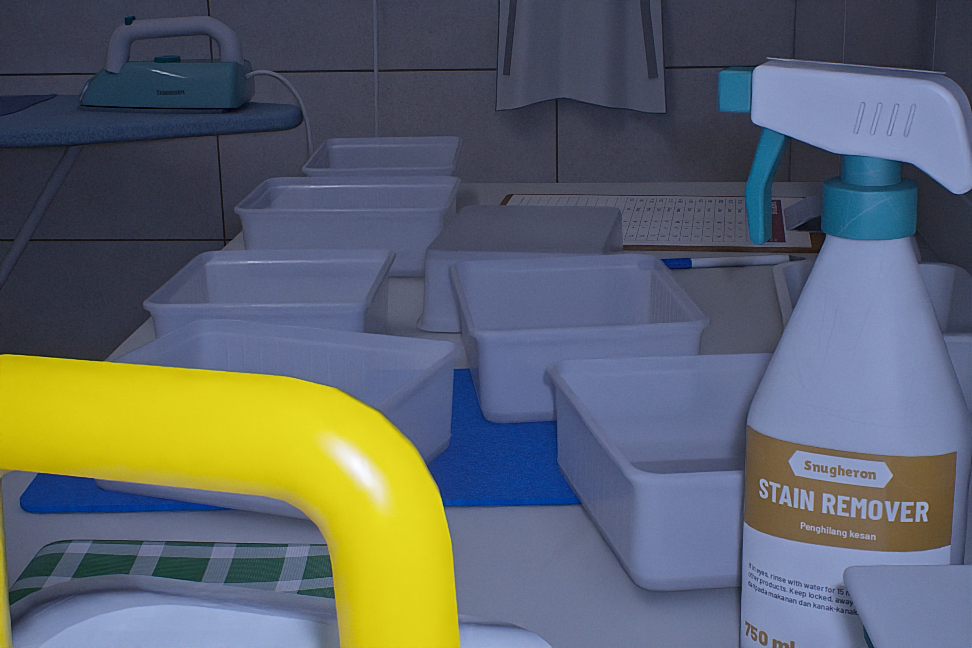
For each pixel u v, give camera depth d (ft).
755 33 8.561
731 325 3.712
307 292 4.091
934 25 4.682
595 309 3.873
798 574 1.978
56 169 8.360
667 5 8.560
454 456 2.875
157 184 9.112
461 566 2.454
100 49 8.912
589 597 2.339
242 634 0.648
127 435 0.547
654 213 4.873
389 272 4.278
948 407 1.897
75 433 0.553
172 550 2.320
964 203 3.957
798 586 1.982
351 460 0.527
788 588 1.991
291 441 0.530
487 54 8.724
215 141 9.008
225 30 7.952
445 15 8.684
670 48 8.625
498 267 4.306
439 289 4.092
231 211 9.117
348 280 4.203
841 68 1.882
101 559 2.291
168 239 9.207
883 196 1.854
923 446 1.882
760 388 1.997
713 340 3.597
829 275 1.916
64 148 9.099
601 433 3.019
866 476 1.903
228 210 9.117
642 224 4.726
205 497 2.711
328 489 0.527
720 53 8.608
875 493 1.905
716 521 2.601
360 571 0.533
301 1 8.732
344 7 8.720
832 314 1.912
